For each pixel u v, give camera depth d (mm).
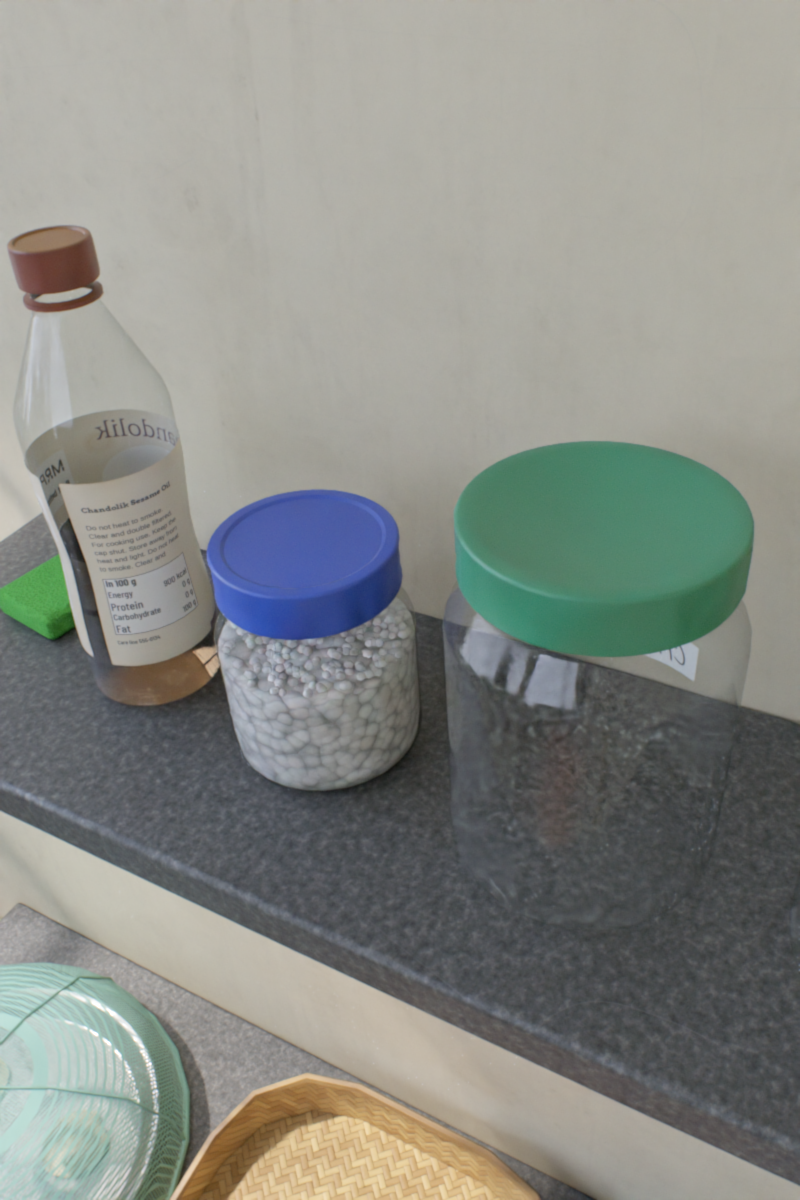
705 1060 362
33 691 538
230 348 535
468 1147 855
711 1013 375
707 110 362
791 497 429
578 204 404
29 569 628
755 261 383
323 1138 918
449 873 432
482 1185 878
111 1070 892
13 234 566
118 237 530
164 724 513
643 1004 380
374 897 425
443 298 457
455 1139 860
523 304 440
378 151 433
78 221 537
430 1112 935
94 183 518
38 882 1089
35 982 1063
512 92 392
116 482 444
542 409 464
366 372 501
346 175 446
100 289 425
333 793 471
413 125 419
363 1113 922
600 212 402
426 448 509
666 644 323
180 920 965
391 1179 887
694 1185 780
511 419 476
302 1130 925
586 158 392
